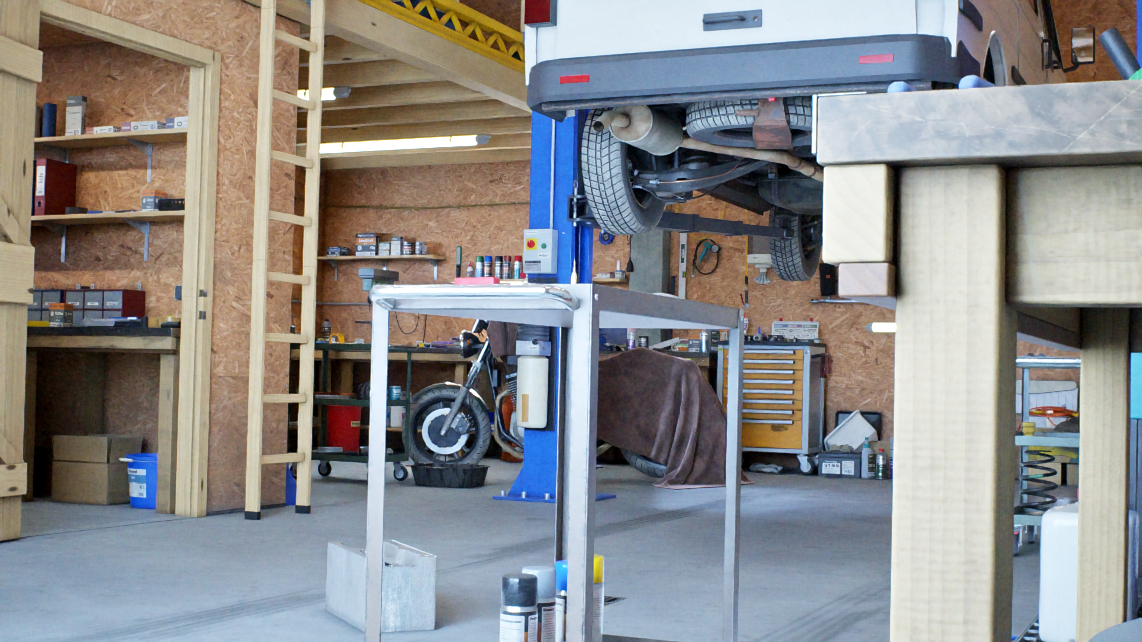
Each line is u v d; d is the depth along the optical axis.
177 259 7.480
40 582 4.518
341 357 12.211
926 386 0.845
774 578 5.044
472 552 5.593
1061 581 3.002
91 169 7.747
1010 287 0.847
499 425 9.612
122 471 7.187
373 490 2.312
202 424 6.649
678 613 4.248
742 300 11.043
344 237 13.025
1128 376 1.915
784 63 5.570
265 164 6.639
